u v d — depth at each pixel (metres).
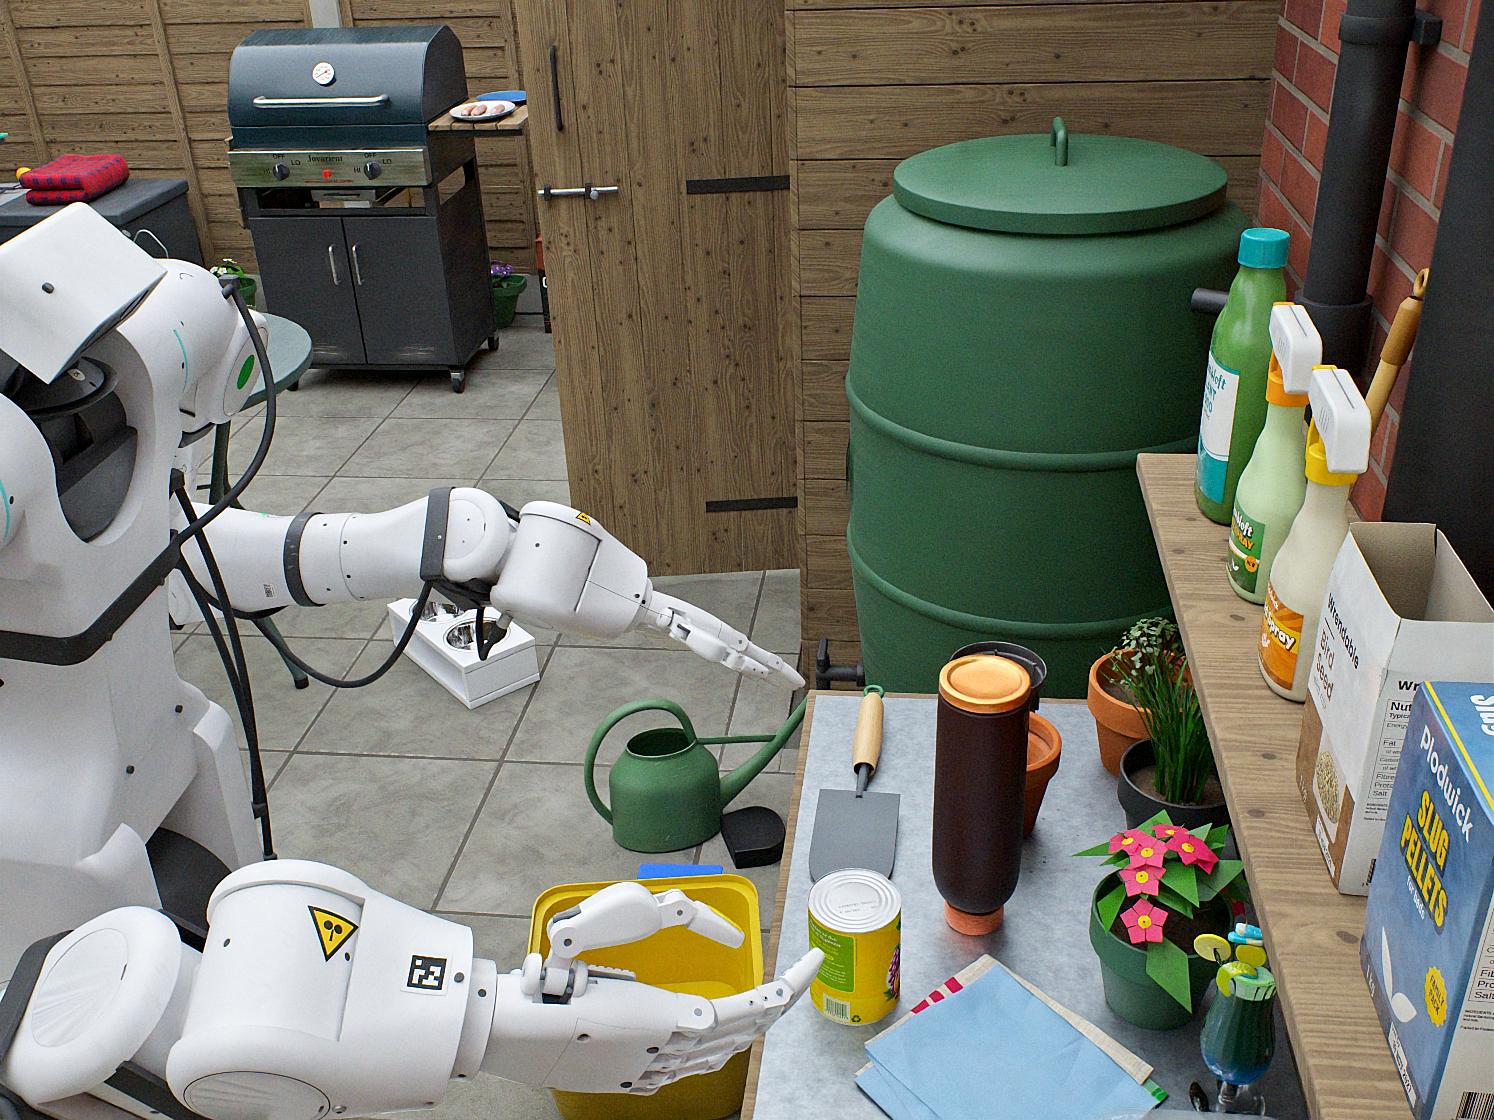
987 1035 1.126
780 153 3.114
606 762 2.937
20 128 5.485
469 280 4.863
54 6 5.241
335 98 4.340
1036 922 1.255
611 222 3.166
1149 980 1.096
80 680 0.916
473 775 2.914
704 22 2.976
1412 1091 0.699
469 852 2.701
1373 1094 0.712
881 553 2.096
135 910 0.634
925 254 1.856
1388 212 1.589
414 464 4.317
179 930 0.658
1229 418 1.213
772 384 3.371
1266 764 0.954
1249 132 2.303
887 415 1.981
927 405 1.913
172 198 5.276
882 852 1.330
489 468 4.272
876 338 1.973
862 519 2.133
